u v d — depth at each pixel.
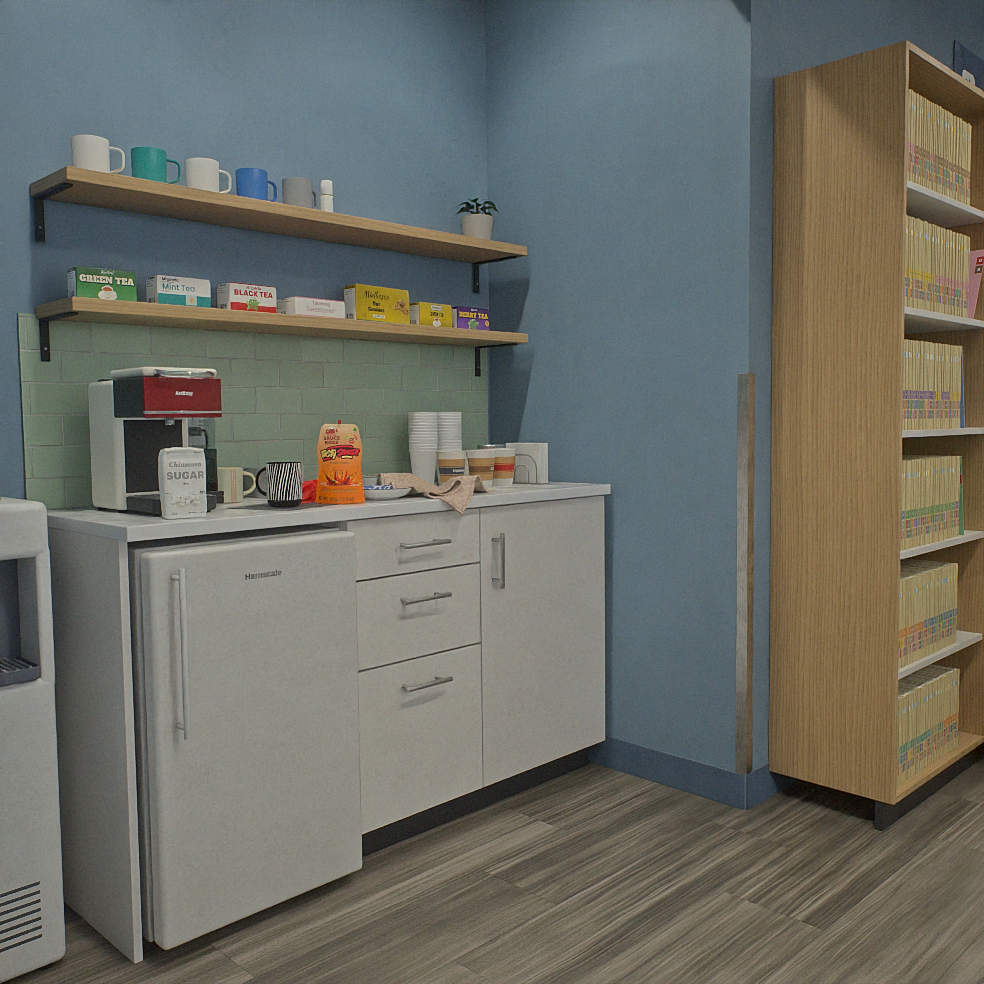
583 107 2.961
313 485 2.474
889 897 2.196
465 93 3.185
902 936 2.031
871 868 2.338
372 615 2.338
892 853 2.417
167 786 1.917
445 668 2.516
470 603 2.571
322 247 2.811
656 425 2.836
